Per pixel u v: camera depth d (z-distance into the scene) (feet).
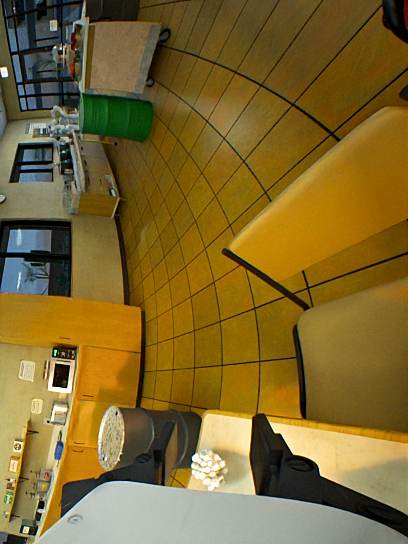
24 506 8.029
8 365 9.207
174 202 3.431
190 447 2.531
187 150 1.963
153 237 5.288
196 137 1.485
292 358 0.813
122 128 3.450
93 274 8.768
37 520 7.137
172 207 3.618
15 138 11.846
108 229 8.822
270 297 1.151
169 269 4.542
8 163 11.289
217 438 0.891
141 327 6.471
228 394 2.108
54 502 6.114
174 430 0.278
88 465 6.067
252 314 1.578
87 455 6.140
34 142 11.244
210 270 2.652
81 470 6.098
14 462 7.975
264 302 1.285
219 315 2.518
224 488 0.625
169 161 2.863
